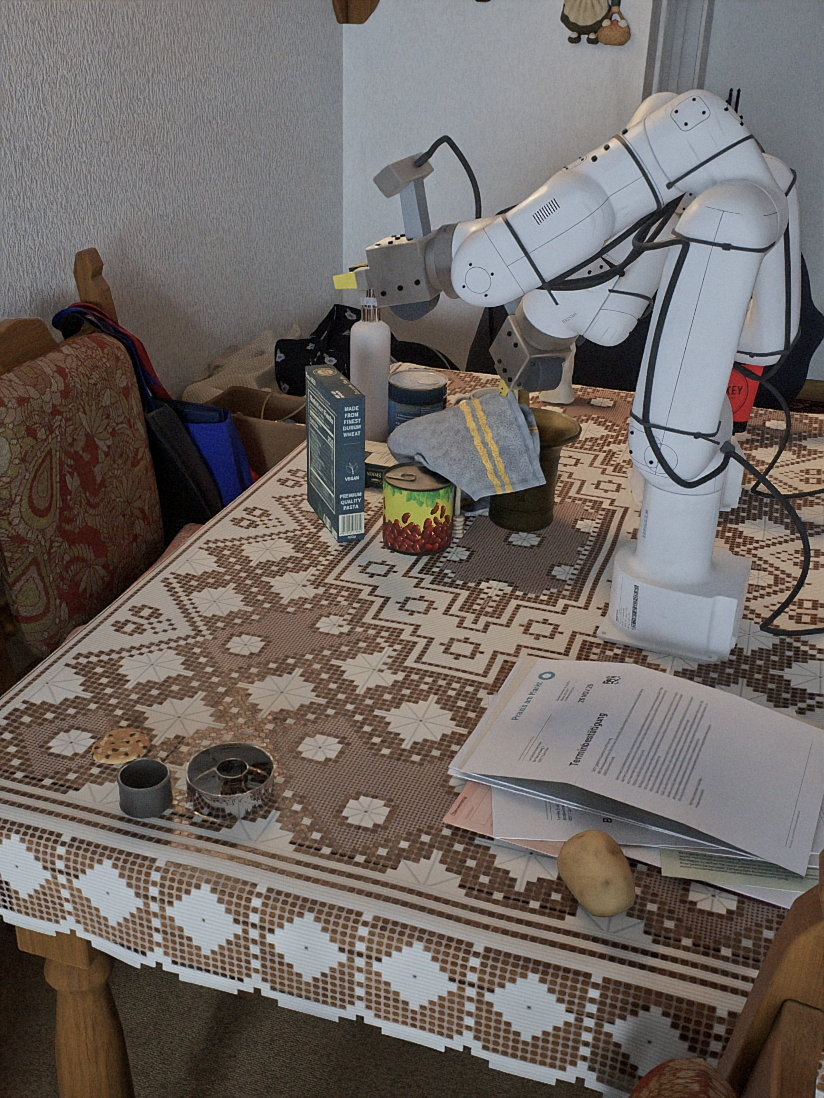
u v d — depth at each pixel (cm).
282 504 155.3
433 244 120.9
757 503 159.5
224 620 127.0
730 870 91.9
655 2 266.2
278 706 112.1
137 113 205.2
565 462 171.4
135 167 207.4
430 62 282.4
